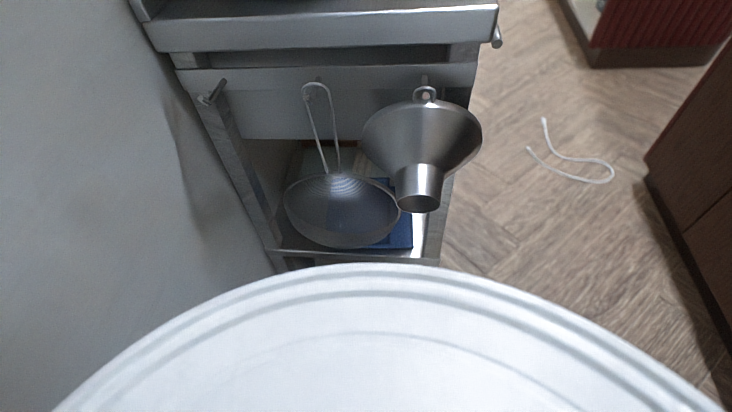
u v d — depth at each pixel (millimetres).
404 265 238
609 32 1531
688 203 985
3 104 222
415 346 214
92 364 294
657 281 1034
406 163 344
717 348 915
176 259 398
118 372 217
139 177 338
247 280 586
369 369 207
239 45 329
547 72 1685
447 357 207
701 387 867
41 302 250
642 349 930
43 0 243
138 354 221
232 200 523
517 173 1330
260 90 403
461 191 1304
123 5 311
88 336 289
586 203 1220
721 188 884
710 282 905
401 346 214
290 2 319
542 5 2076
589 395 189
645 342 940
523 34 1906
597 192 1243
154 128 355
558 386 193
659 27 1496
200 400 206
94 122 287
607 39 1553
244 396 205
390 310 227
